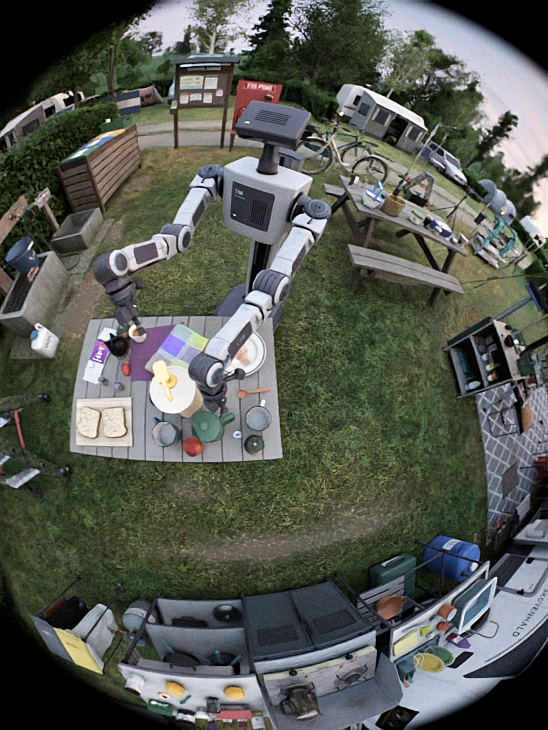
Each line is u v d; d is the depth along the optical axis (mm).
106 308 1459
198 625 716
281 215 675
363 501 1437
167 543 1017
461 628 420
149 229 1838
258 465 1376
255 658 404
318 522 1324
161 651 392
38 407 1004
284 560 1162
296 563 1171
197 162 2565
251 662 374
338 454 1540
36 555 519
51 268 1111
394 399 1821
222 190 660
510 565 868
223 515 1196
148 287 1620
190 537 1086
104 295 1487
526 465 2081
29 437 897
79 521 854
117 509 1001
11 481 540
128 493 1076
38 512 716
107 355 732
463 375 2044
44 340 1046
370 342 1941
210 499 1219
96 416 631
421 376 1999
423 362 2071
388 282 2364
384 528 1392
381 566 1189
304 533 1272
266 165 547
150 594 795
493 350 1810
